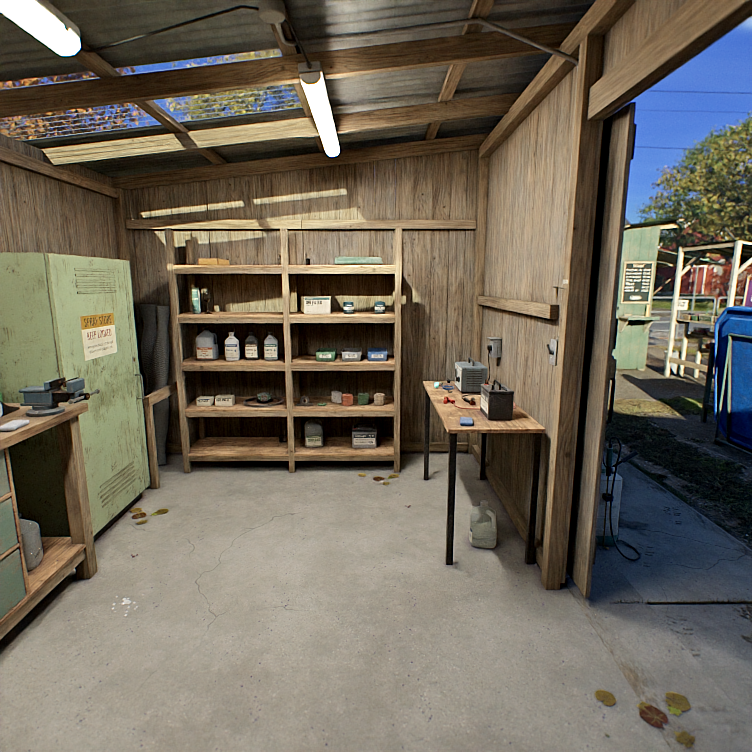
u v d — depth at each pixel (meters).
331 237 3.951
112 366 2.919
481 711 1.701
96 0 1.728
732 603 2.281
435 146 3.796
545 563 2.374
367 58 2.178
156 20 1.882
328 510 3.201
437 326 4.097
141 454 3.284
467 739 1.597
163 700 1.747
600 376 2.088
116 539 2.842
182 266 3.523
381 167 3.851
